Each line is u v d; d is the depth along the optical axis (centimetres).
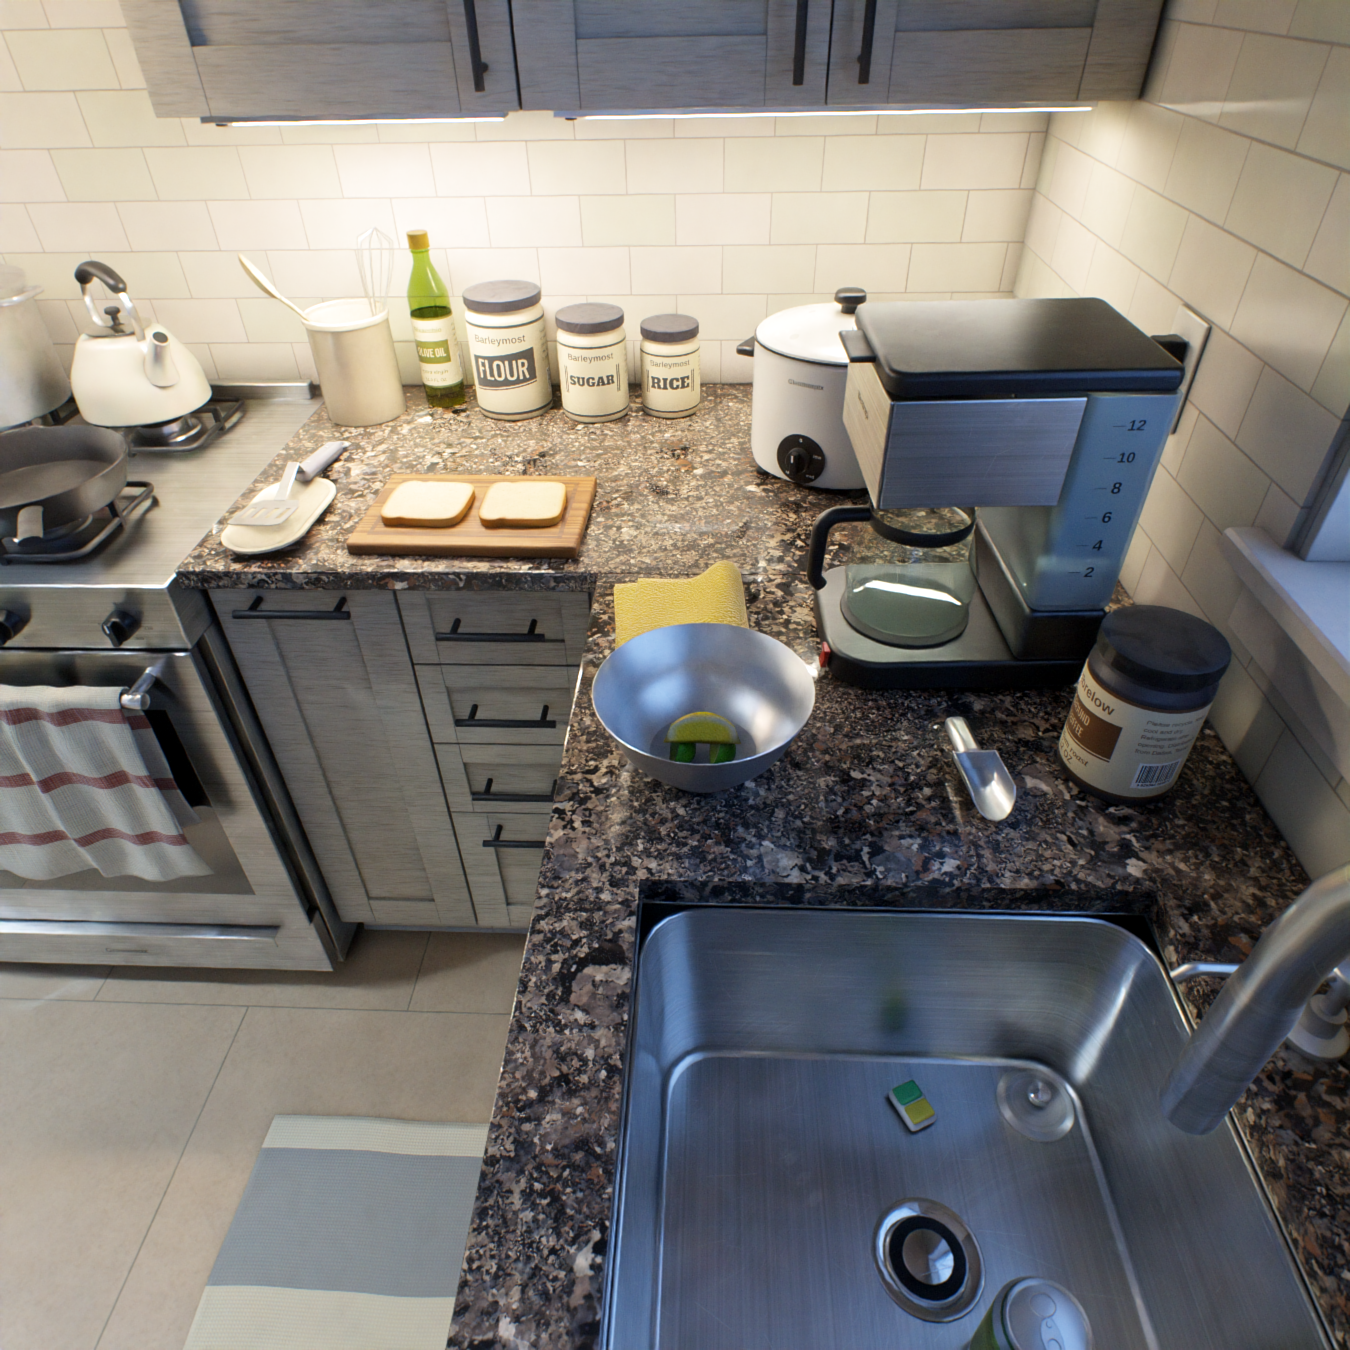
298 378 163.4
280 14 103.1
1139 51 100.9
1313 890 31.2
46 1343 127.2
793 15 100.3
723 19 101.5
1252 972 34.0
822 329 117.8
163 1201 141.5
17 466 130.4
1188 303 93.2
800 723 79.7
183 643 119.4
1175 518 95.3
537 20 101.7
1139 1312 70.4
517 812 147.5
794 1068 86.4
